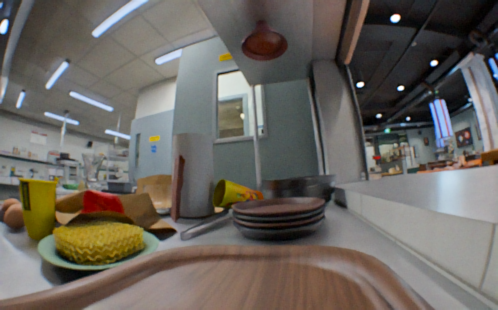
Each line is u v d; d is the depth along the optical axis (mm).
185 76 1212
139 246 173
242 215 280
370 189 355
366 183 529
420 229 121
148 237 206
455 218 75
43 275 59
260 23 495
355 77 3922
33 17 602
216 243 249
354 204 364
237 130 6004
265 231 245
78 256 96
